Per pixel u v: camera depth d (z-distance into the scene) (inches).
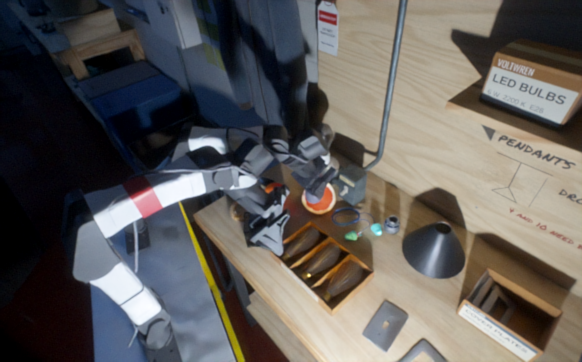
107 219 20.34
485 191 35.74
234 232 42.09
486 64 29.31
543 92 22.52
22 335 70.11
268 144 32.66
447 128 35.50
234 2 45.97
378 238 40.13
